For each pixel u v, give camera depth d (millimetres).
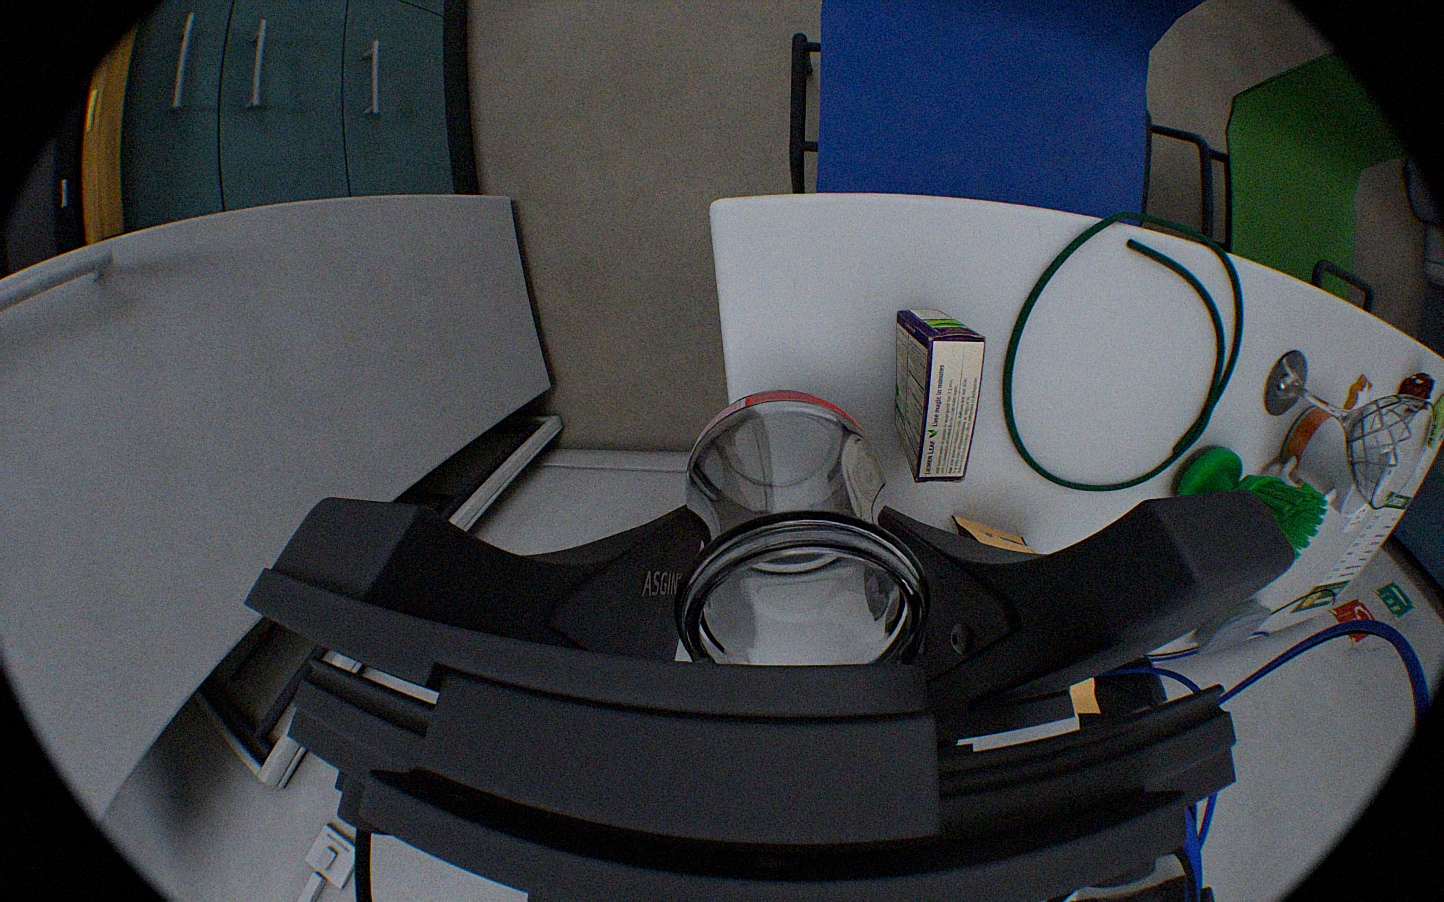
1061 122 292
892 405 261
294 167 357
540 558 67
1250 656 326
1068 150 310
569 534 912
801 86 355
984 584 55
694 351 1036
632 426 1195
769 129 705
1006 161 345
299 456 440
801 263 223
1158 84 369
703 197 819
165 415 233
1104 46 192
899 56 295
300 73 261
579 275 969
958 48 272
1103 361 210
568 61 640
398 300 597
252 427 362
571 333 1064
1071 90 259
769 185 781
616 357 1082
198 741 257
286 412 416
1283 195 194
